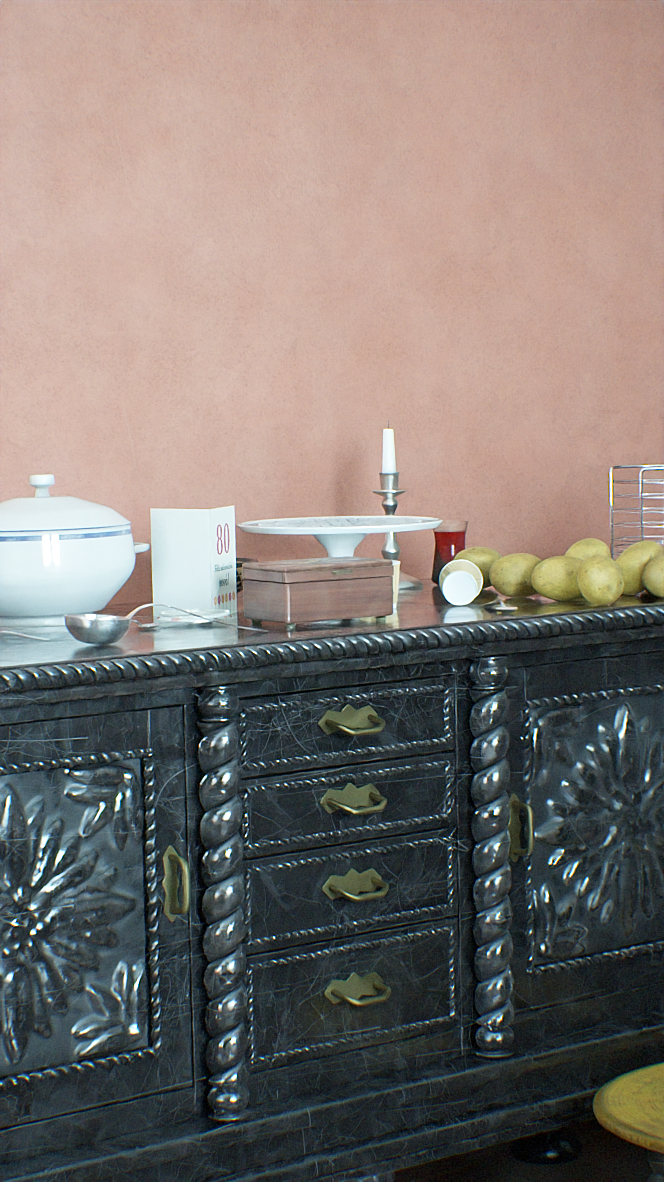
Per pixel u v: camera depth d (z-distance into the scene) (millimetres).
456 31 4254
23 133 3759
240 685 3254
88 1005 3152
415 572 4257
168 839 3203
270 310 4049
